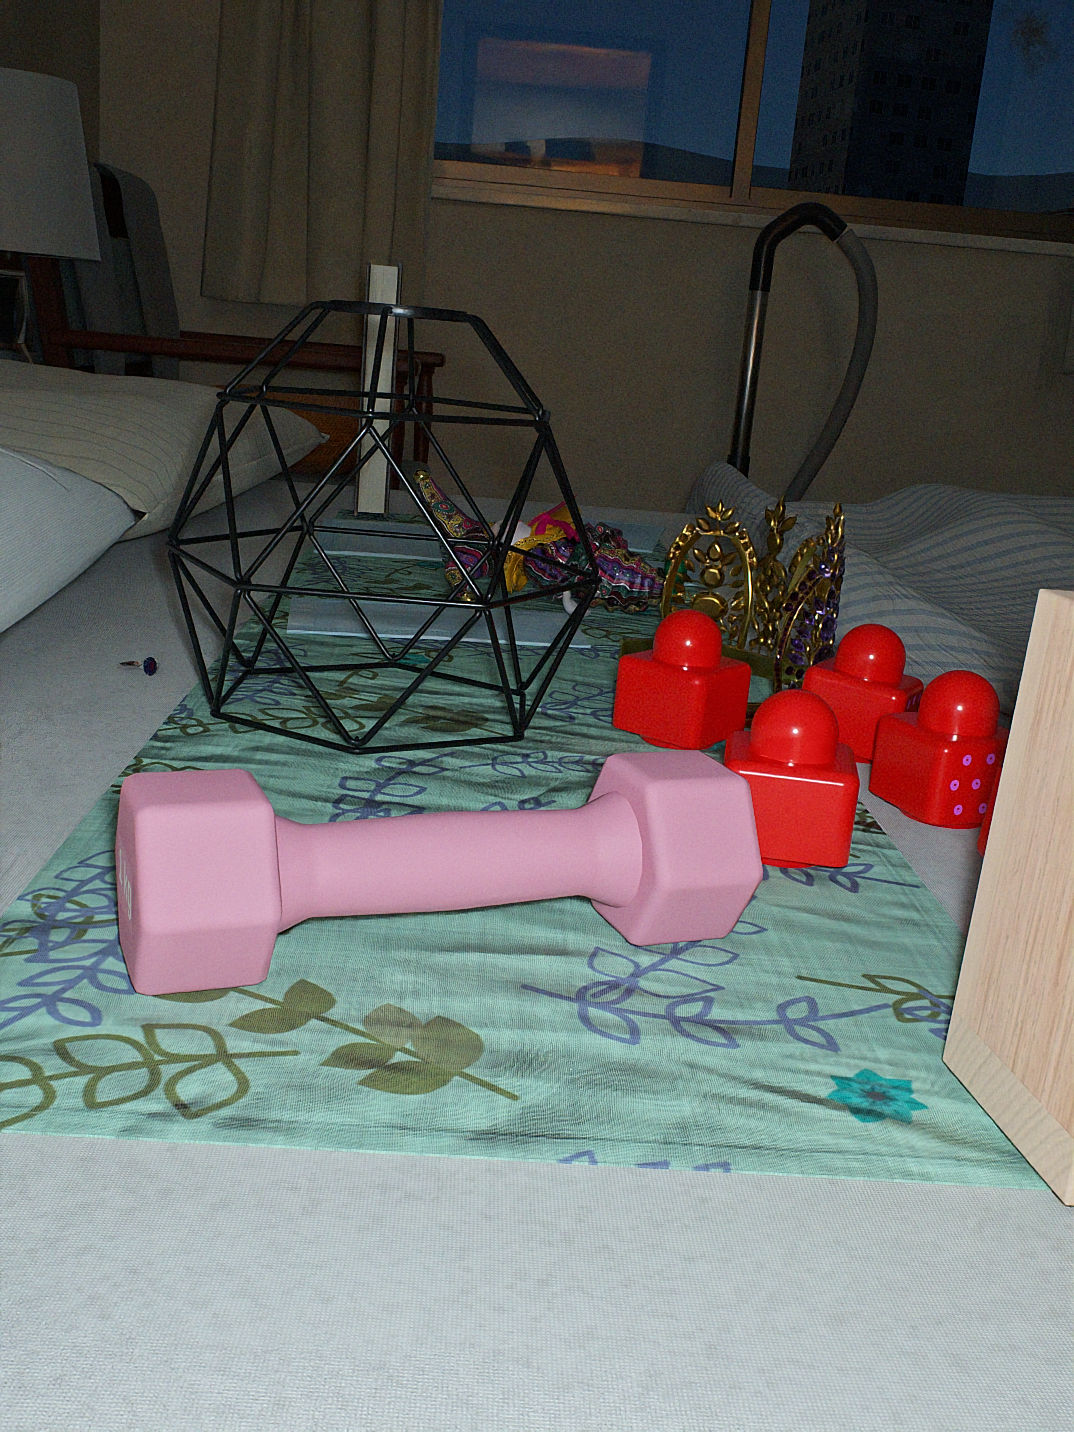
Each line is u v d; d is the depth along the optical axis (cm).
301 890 37.9
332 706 66.0
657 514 145.3
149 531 93.2
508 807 54.2
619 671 64.0
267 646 76.5
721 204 282.2
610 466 290.1
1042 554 115.4
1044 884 32.5
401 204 258.0
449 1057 35.4
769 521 77.5
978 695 55.6
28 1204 28.4
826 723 49.6
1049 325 285.7
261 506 130.2
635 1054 36.4
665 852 40.8
